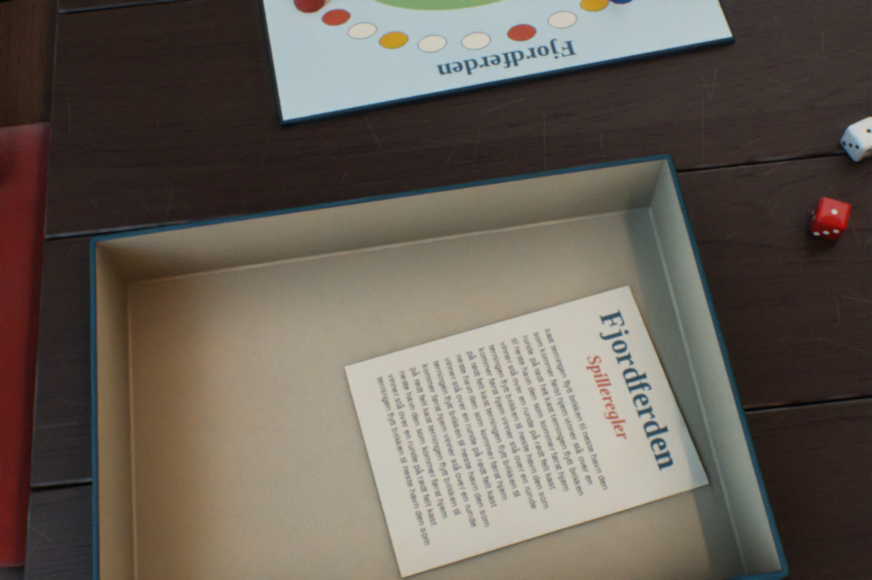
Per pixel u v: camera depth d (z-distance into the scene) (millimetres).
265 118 567
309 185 549
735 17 586
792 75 568
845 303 512
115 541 445
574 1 589
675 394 492
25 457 788
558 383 494
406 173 550
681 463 476
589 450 480
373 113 567
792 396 493
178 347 510
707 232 530
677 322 507
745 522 450
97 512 428
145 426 494
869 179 540
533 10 587
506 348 502
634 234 528
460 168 551
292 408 495
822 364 499
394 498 474
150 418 495
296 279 523
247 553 468
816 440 484
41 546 475
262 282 523
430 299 516
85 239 540
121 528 456
